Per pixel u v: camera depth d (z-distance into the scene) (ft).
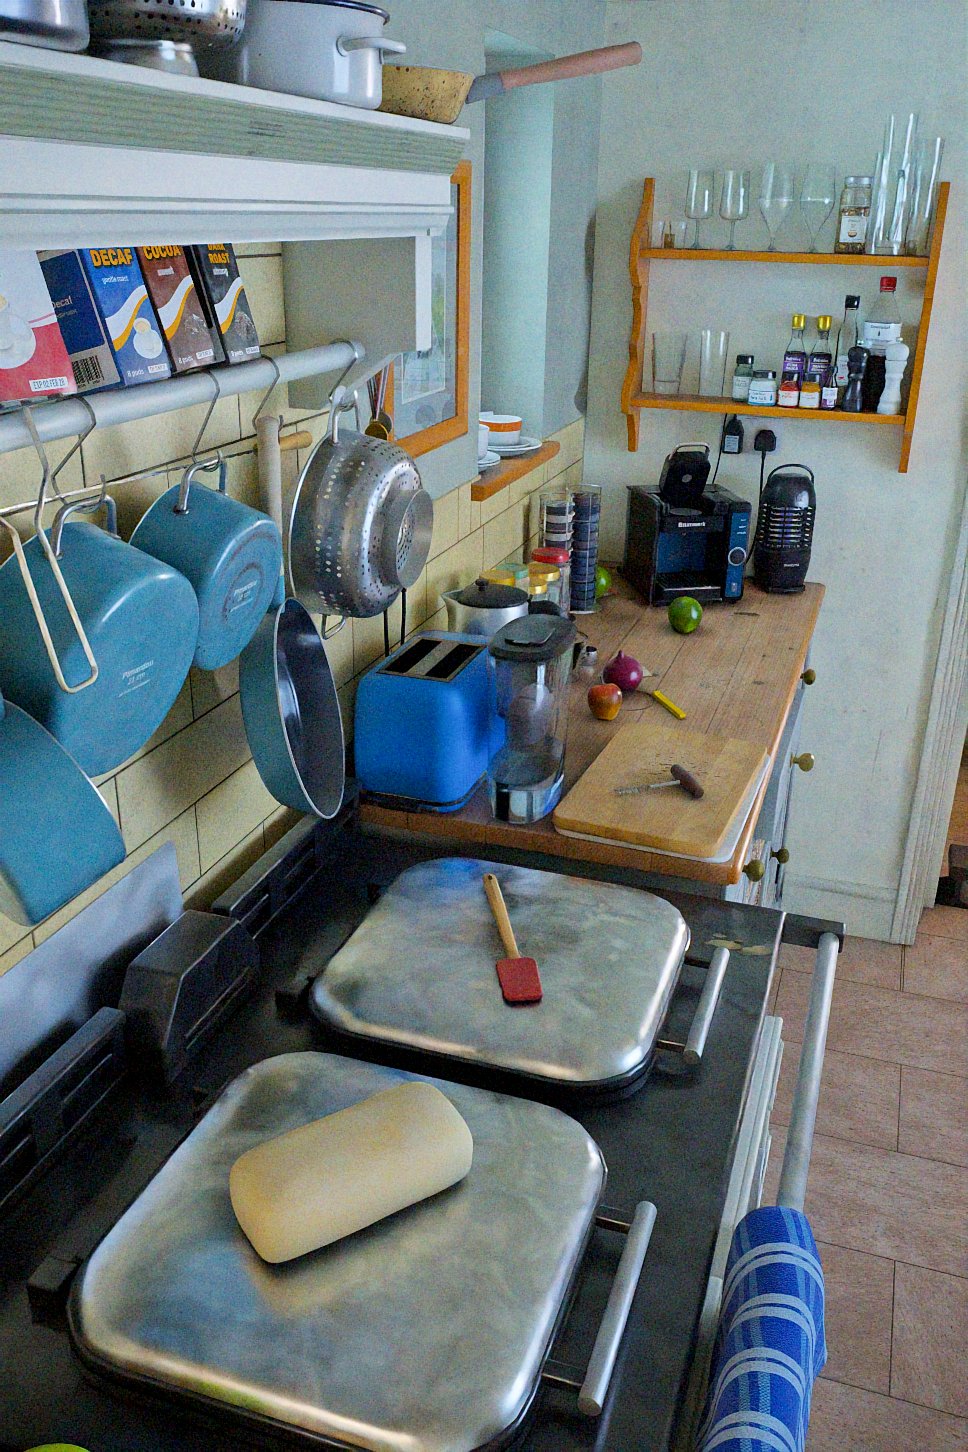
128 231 2.923
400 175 4.306
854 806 10.345
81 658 3.245
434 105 4.270
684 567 9.328
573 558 8.792
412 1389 2.956
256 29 3.443
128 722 3.619
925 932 10.795
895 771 10.122
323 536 4.680
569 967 4.591
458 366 6.809
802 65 8.497
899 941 10.613
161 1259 3.293
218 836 5.010
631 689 7.391
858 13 8.283
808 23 8.395
